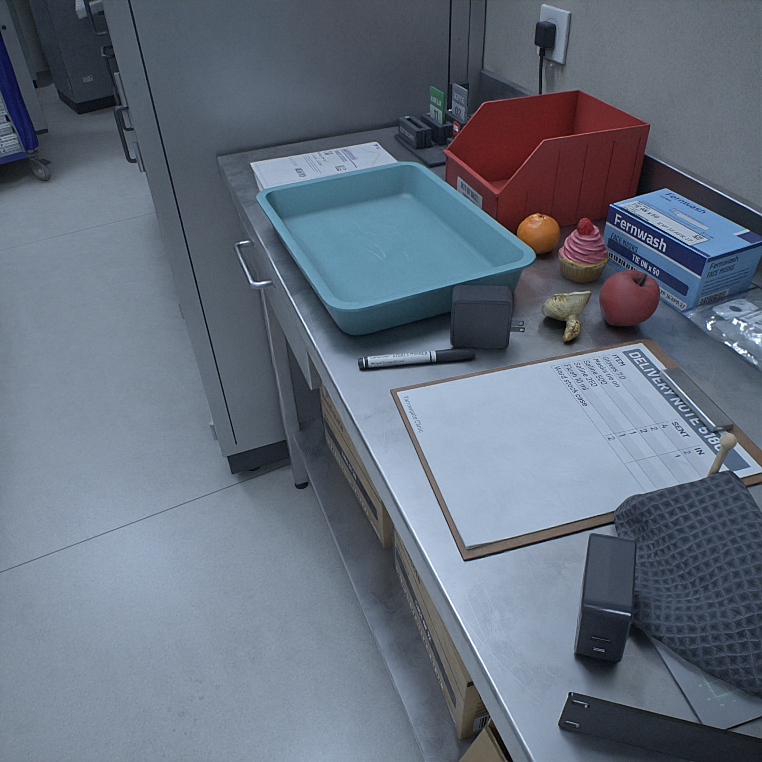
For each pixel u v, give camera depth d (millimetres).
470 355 735
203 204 1338
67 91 4683
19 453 2000
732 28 790
